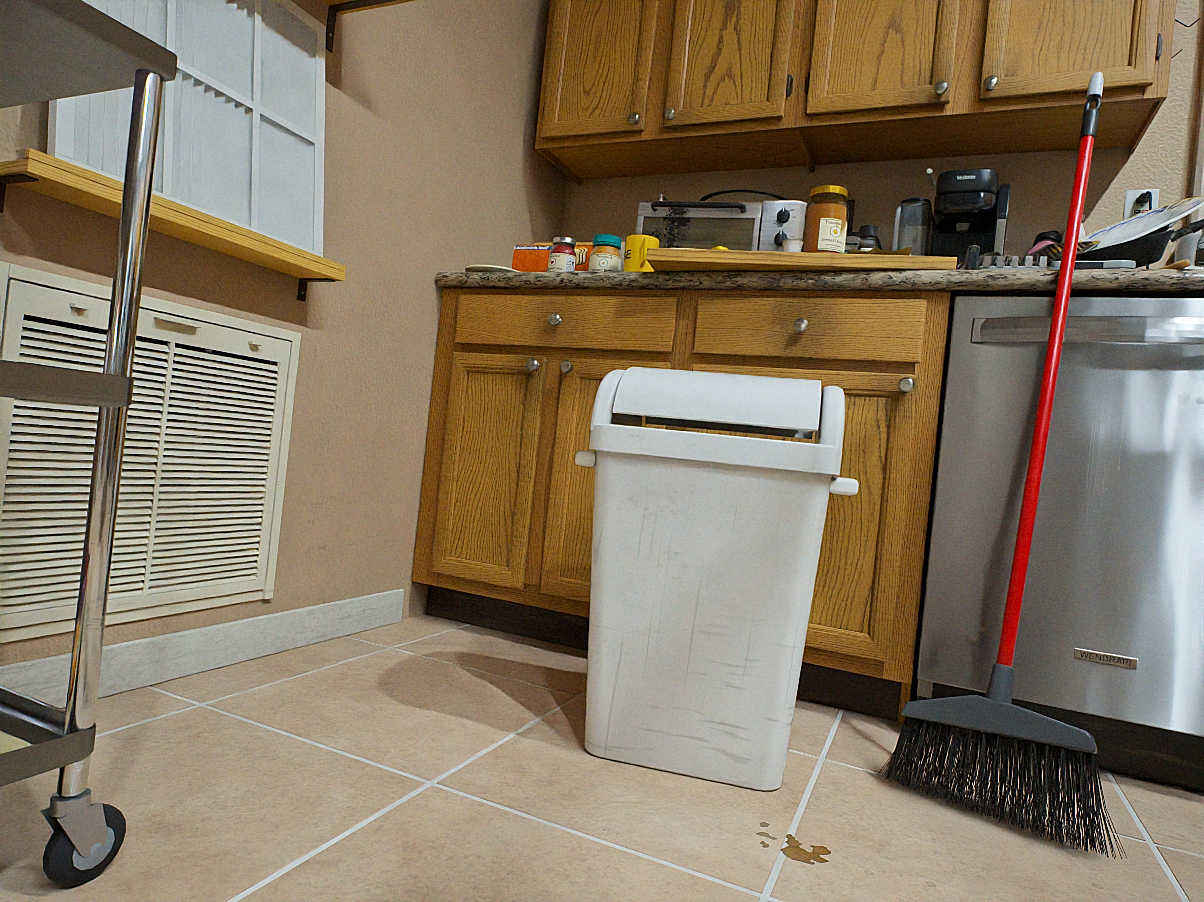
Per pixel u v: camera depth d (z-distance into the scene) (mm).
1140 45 1594
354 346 1691
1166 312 1298
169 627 1338
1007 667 1155
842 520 1511
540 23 2280
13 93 830
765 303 1587
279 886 783
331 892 782
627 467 1171
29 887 740
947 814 1122
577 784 1094
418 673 1521
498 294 1887
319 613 1652
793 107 1912
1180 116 1829
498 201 2162
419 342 1897
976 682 1388
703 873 894
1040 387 1370
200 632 1383
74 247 1136
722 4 1991
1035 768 1090
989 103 1727
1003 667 1157
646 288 1710
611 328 1731
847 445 1514
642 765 1177
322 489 1642
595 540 1197
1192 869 1030
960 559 1409
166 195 1180
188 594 1352
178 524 1326
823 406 1135
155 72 740
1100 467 1326
